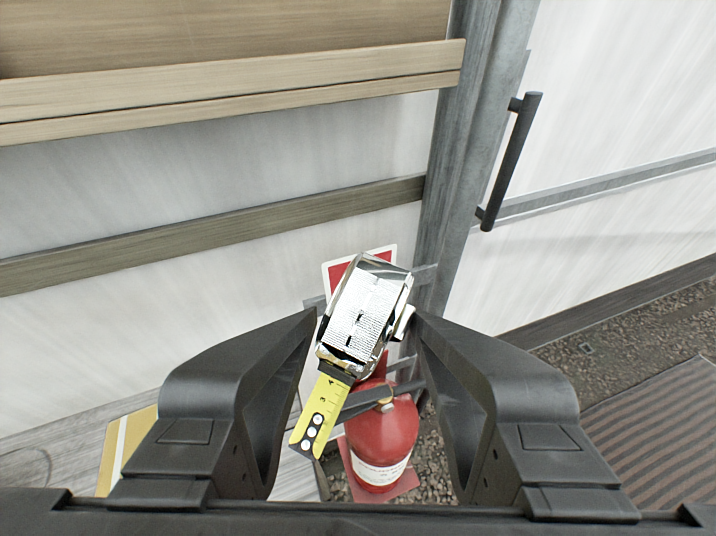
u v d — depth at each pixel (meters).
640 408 1.150
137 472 0.058
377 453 0.491
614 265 0.993
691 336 1.385
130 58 0.182
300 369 0.121
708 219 1.016
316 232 0.399
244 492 0.074
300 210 0.355
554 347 1.368
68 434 0.367
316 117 0.301
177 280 0.371
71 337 0.371
